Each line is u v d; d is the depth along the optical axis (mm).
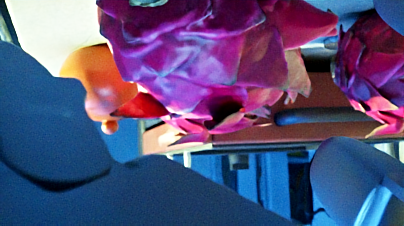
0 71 73
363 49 399
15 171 50
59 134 58
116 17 248
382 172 144
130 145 2497
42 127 59
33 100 64
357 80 412
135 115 277
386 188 138
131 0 234
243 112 263
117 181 53
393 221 143
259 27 240
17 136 56
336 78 435
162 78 249
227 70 240
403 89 391
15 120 59
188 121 409
